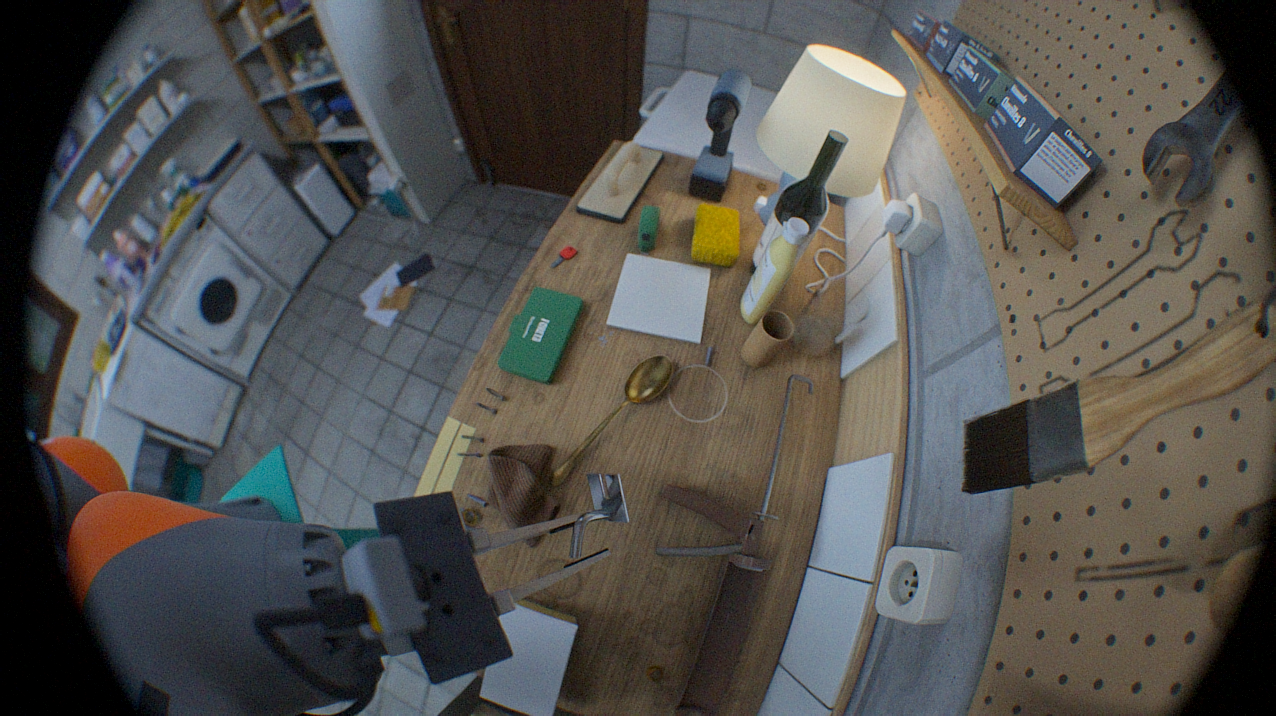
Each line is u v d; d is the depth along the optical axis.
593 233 0.625
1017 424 0.146
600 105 1.274
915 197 0.386
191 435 0.812
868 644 0.258
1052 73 0.130
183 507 0.063
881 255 0.496
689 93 0.941
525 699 0.275
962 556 0.206
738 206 0.684
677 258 0.614
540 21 0.955
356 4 0.627
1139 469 0.070
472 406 0.480
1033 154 0.131
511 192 1.848
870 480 0.364
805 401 0.523
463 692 0.318
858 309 0.540
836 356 0.559
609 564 0.411
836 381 0.541
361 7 0.656
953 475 0.258
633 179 0.670
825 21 0.735
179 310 0.692
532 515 0.421
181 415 0.748
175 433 0.894
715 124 0.463
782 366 0.544
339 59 0.753
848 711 0.219
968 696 0.119
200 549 0.055
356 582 0.086
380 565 0.087
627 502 0.446
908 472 0.330
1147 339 0.078
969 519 0.217
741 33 0.868
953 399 0.292
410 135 1.299
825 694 0.244
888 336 0.424
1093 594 0.069
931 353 0.351
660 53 1.010
